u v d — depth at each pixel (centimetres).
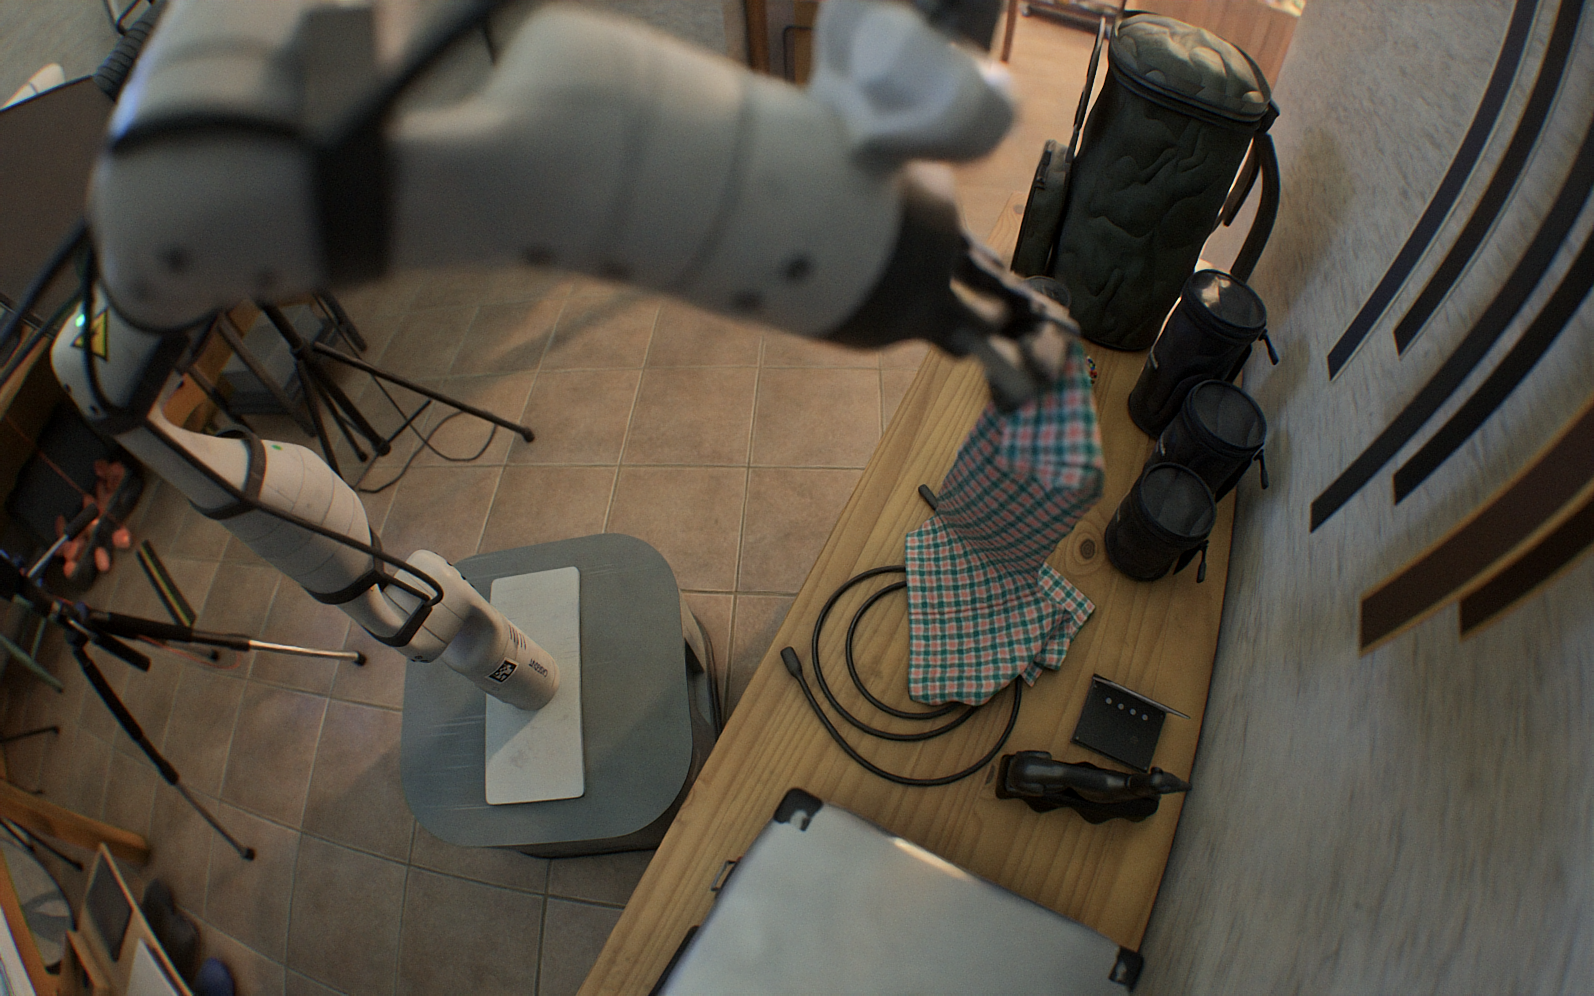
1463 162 20.5
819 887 37.9
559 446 144.5
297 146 7.5
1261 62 251.5
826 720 56.8
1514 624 20.0
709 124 13.0
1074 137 63.5
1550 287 19.2
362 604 46.9
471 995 85.2
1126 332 77.1
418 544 131.7
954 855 50.8
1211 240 122.5
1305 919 27.8
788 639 61.5
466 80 193.2
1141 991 41.3
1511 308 16.8
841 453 141.4
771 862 38.7
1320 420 52.1
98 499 134.9
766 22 171.1
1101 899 47.9
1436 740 23.7
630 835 79.2
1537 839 13.0
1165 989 38.3
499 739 80.3
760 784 54.5
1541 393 20.4
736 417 147.3
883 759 55.4
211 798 98.4
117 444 155.8
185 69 5.8
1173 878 47.1
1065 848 50.5
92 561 124.3
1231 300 56.7
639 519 133.8
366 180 8.8
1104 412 75.3
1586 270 12.3
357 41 7.8
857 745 56.1
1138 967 33.7
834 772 54.9
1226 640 58.5
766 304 17.2
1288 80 81.3
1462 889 16.6
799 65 186.9
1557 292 15.0
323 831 98.2
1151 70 49.3
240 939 83.2
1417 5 31.9
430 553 58.7
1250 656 51.9
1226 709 52.4
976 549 60.8
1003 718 56.9
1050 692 58.0
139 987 55.1
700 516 133.9
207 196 7.1
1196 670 58.2
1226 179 55.8
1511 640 20.0
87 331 13.7
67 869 77.5
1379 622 23.8
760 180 14.2
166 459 25.7
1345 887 25.8
